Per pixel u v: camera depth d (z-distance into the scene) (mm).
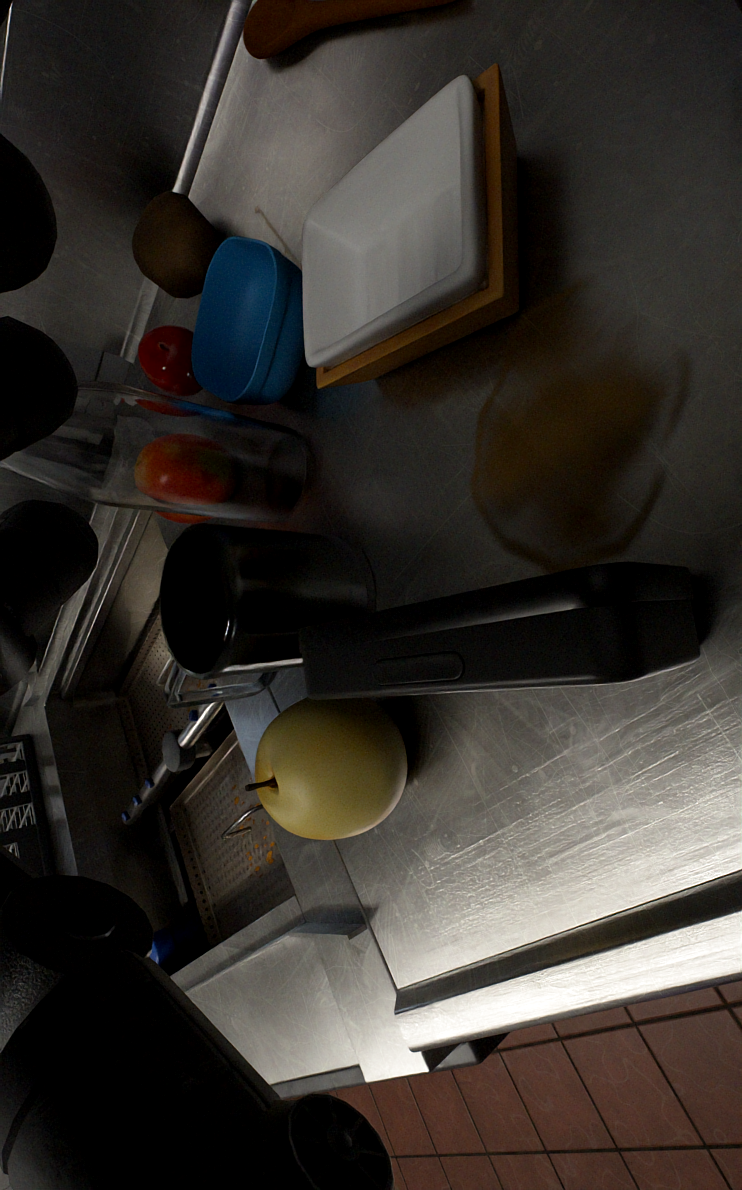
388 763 278
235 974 524
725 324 197
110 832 857
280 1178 70
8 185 80
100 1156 74
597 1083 1137
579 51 234
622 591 155
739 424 195
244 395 355
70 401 121
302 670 387
